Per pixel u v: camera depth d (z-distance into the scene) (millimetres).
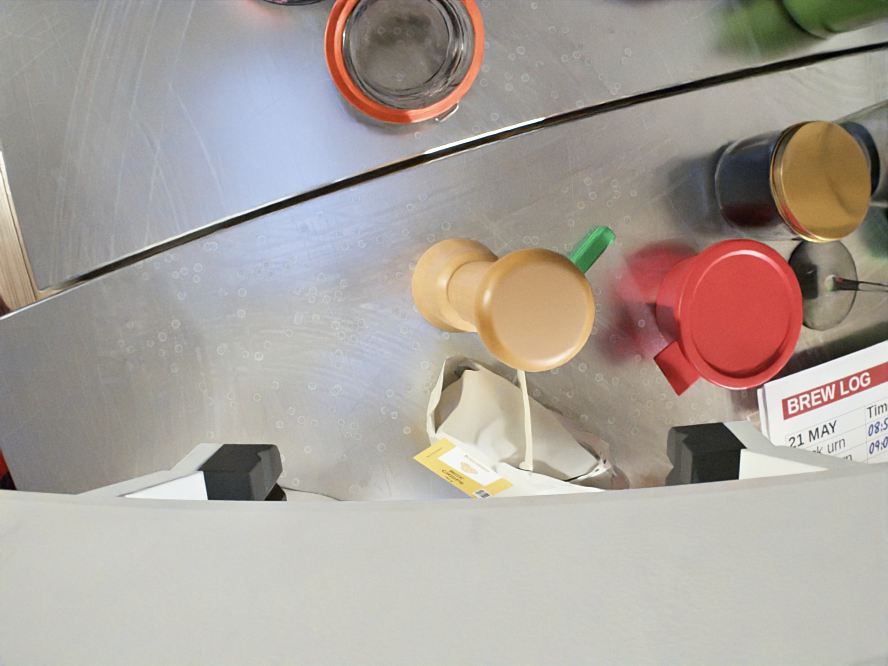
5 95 417
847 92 482
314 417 462
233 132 439
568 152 463
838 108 482
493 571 62
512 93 455
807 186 386
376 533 71
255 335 453
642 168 469
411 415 469
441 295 384
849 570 53
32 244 430
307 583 61
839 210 389
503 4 449
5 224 1169
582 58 458
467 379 424
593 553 63
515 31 451
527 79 455
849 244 493
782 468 101
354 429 465
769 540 61
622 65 461
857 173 389
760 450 107
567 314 257
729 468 110
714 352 424
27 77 418
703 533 64
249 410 457
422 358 466
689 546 62
